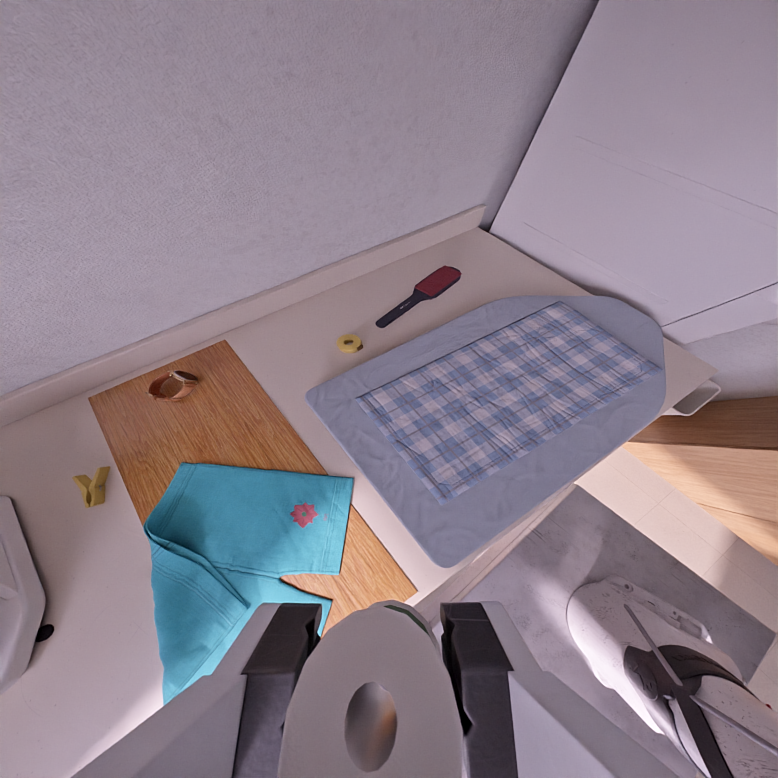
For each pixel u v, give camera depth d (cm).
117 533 28.6
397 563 27.2
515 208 44.6
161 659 23.2
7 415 32.8
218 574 26.5
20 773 21.2
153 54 15.9
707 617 37.9
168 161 20.5
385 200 35.0
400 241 42.6
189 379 34.4
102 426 33.9
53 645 24.6
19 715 22.6
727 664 30.3
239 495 29.9
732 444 69.8
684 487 93.7
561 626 37.6
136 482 30.8
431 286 42.0
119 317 30.1
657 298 37.9
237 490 30.1
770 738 20.7
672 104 25.1
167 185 21.8
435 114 28.2
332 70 20.7
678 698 24.8
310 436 33.1
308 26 18.1
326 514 28.9
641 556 41.2
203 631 24.5
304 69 19.9
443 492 27.4
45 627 24.9
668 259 33.8
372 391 32.9
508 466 29.0
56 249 21.7
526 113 34.3
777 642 82.9
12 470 31.6
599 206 35.3
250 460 31.8
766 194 24.7
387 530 28.5
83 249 22.7
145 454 32.2
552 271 45.6
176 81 17.2
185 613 24.9
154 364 38.0
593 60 26.8
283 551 27.4
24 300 23.8
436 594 89.0
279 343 39.4
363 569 26.9
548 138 34.2
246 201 26.1
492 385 33.0
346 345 37.4
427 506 27.3
